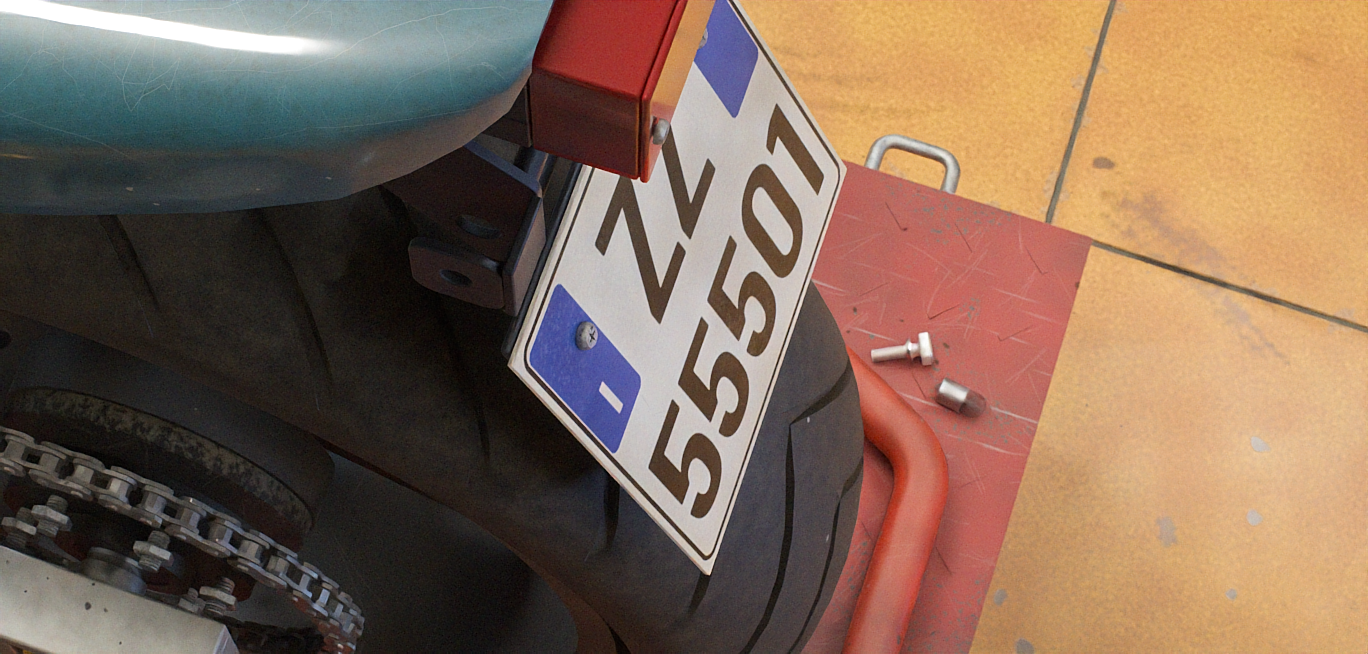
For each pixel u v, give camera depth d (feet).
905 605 5.214
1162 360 6.210
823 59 6.470
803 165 3.531
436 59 2.477
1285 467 6.122
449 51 2.479
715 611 3.758
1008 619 5.977
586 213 3.067
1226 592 6.010
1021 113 6.431
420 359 3.346
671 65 3.197
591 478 3.491
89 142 2.504
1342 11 6.557
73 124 2.493
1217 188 6.373
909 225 5.601
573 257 3.054
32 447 3.798
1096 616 5.984
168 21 2.485
